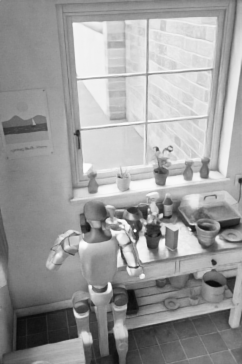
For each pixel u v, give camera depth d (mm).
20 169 2280
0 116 2101
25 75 2031
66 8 2054
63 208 2478
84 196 2475
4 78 2014
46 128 2195
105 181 2621
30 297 2771
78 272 2764
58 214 2491
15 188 2331
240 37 2252
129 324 2450
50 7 1905
